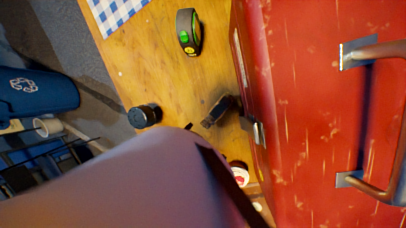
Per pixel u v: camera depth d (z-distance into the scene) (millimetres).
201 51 233
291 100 99
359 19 74
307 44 85
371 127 92
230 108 257
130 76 281
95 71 1143
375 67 80
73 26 1042
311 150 108
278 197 135
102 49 274
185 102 273
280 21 84
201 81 251
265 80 101
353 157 102
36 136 1741
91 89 1222
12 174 774
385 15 71
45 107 1028
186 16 164
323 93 93
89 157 1597
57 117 1485
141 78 277
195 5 210
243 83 174
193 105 272
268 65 95
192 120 284
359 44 77
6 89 784
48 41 1150
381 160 98
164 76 264
